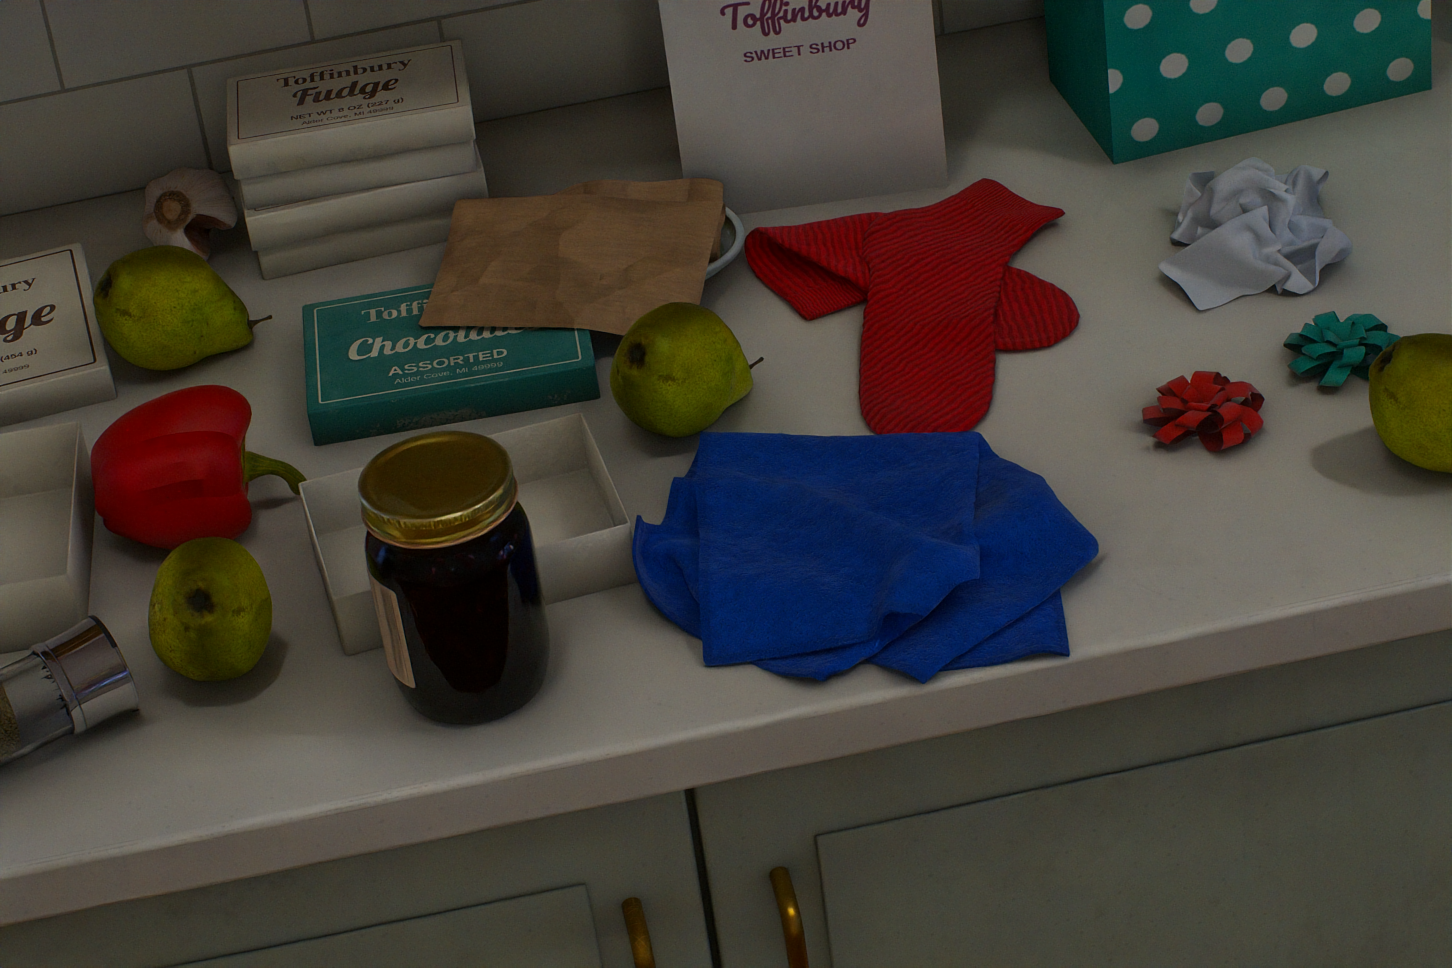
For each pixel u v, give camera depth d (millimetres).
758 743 1643
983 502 1724
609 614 1715
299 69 2026
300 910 1677
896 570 1663
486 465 1614
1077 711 1694
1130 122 1993
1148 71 1978
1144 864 1754
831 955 1752
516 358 1870
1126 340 1858
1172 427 1767
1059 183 1995
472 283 1913
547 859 1686
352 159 1976
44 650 1660
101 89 2071
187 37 2062
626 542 1718
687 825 1690
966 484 1732
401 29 2085
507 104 2126
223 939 1679
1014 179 2005
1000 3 2148
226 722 1680
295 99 1997
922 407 1819
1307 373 1810
